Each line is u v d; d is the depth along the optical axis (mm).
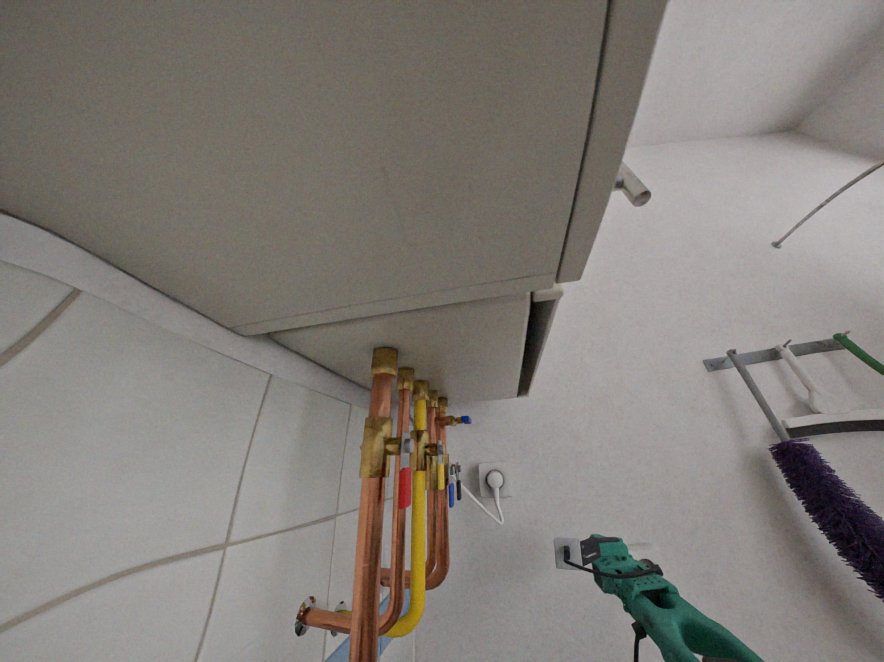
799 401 450
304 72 65
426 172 96
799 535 352
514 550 459
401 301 174
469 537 488
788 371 485
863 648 296
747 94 825
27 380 89
